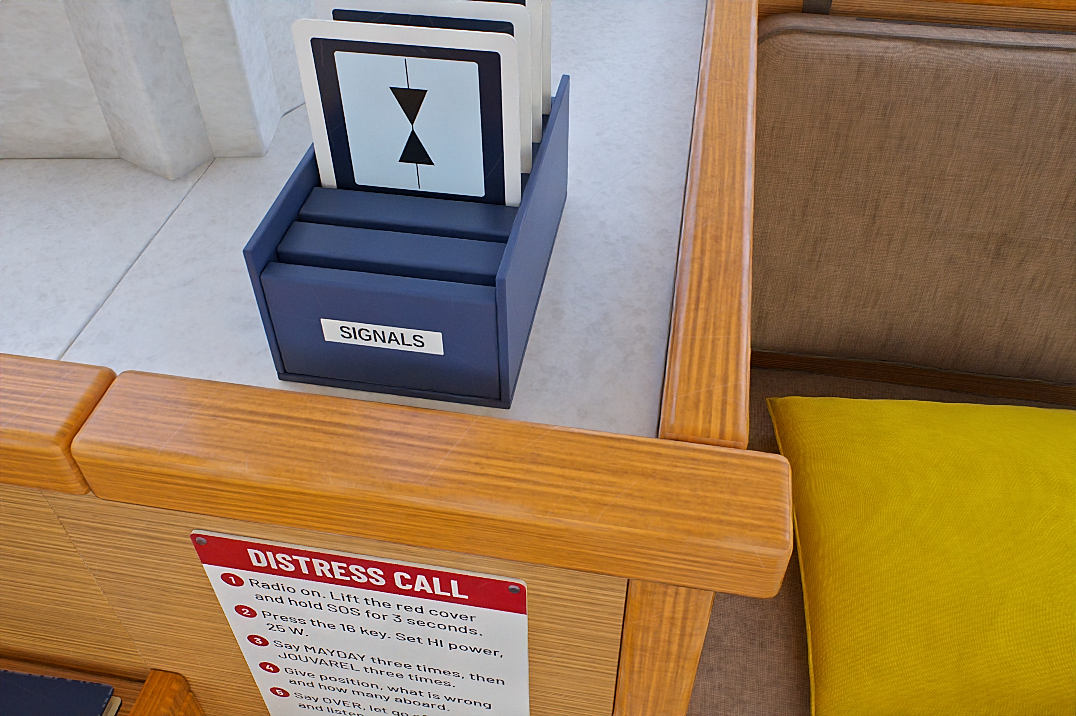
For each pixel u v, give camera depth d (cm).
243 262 47.2
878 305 107.8
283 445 35.1
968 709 79.3
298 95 58.0
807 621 86.8
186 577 43.7
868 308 108.3
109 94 50.6
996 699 78.7
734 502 33.1
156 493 36.1
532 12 39.9
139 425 35.8
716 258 42.9
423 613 41.7
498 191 40.3
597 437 35.3
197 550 41.4
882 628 81.8
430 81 37.2
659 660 40.5
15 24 48.7
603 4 68.4
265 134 54.1
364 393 40.7
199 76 50.6
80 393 37.1
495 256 37.8
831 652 82.3
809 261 106.3
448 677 45.6
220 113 52.2
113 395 37.0
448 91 37.3
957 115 94.3
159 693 50.6
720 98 53.2
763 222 104.5
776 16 95.9
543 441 35.1
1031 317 105.4
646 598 37.3
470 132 38.5
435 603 40.9
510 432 35.5
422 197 40.8
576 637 41.2
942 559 84.6
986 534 85.9
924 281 105.2
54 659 53.3
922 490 89.7
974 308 105.9
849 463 93.6
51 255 47.7
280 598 43.1
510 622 40.9
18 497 41.4
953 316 107.1
